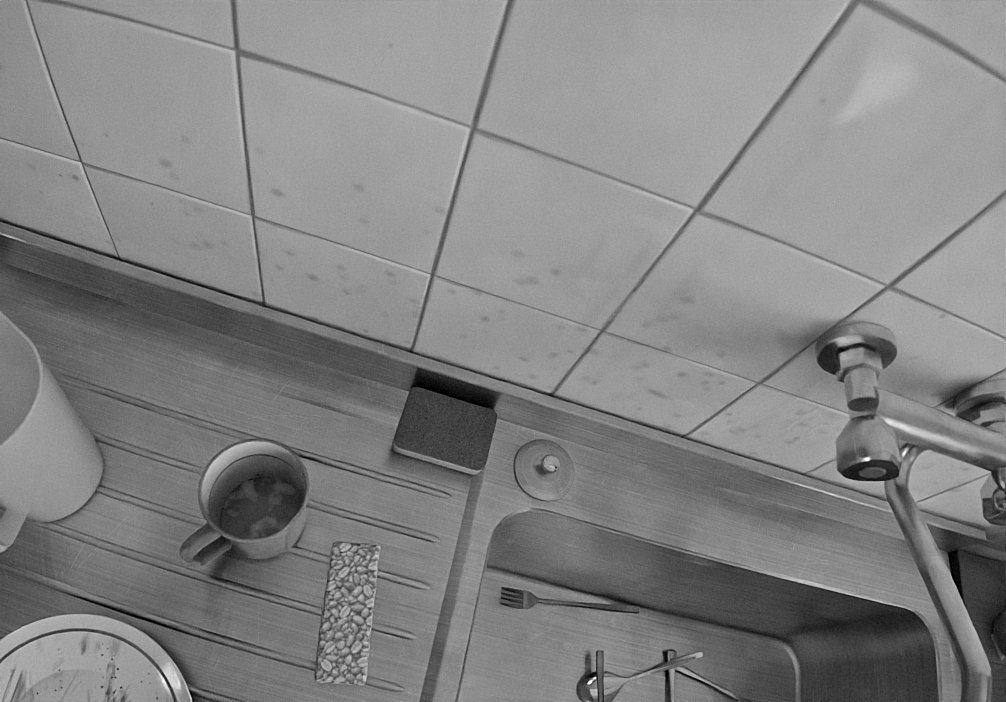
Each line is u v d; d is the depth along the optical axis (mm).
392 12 310
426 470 606
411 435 583
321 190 435
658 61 304
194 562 456
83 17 341
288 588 520
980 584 718
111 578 484
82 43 358
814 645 816
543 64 319
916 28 258
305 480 475
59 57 370
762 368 507
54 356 562
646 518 636
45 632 436
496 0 294
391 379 621
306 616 513
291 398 607
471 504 597
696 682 799
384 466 597
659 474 666
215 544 494
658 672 793
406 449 580
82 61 371
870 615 706
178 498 532
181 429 563
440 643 526
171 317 606
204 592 500
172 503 528
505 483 614
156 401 569
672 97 319
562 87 328
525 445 636
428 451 581
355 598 515
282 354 620
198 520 525
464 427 598
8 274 581
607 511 628
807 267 401
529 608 790
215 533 451
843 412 540
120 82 381
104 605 471
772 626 810
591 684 763
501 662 752
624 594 798
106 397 557
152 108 397
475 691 727
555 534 658
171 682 446
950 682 627
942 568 389
